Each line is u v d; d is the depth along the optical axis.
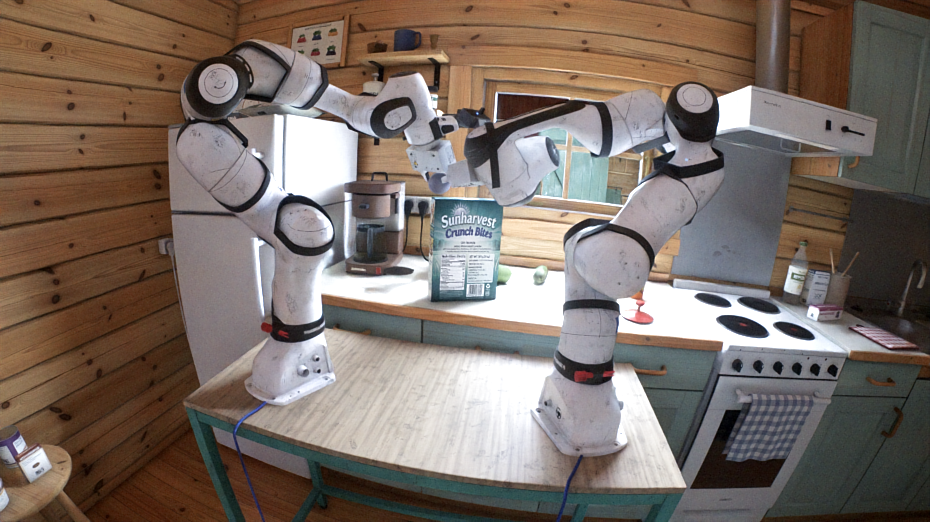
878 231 1.174
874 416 0.872
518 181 0.738
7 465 0.646
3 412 0.721
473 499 1.262
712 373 0.992
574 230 0.694
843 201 1.197
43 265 0.858
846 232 1.221
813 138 0.810
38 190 0.813
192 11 1.255
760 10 0.937
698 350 0.959
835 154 0.904
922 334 1.018
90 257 1.043
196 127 0.534
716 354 0.988
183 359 1.562
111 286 1.144
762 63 0.982
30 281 0.816
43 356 0.863
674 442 1.047
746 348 0.909
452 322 1.062
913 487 0.886
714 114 0.545
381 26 1.431
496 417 0.733
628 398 0.798
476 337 1.081
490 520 1.180
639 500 0.540
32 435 0.805
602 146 0.689
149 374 1.346
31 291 0.821
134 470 1.205
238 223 1.115
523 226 1.530
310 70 0.636
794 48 1.089
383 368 0.889
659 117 0.656
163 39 1.161
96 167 1.018
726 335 0.977
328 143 1.326
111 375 1.144
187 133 0.528
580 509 1.090
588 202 1.519
